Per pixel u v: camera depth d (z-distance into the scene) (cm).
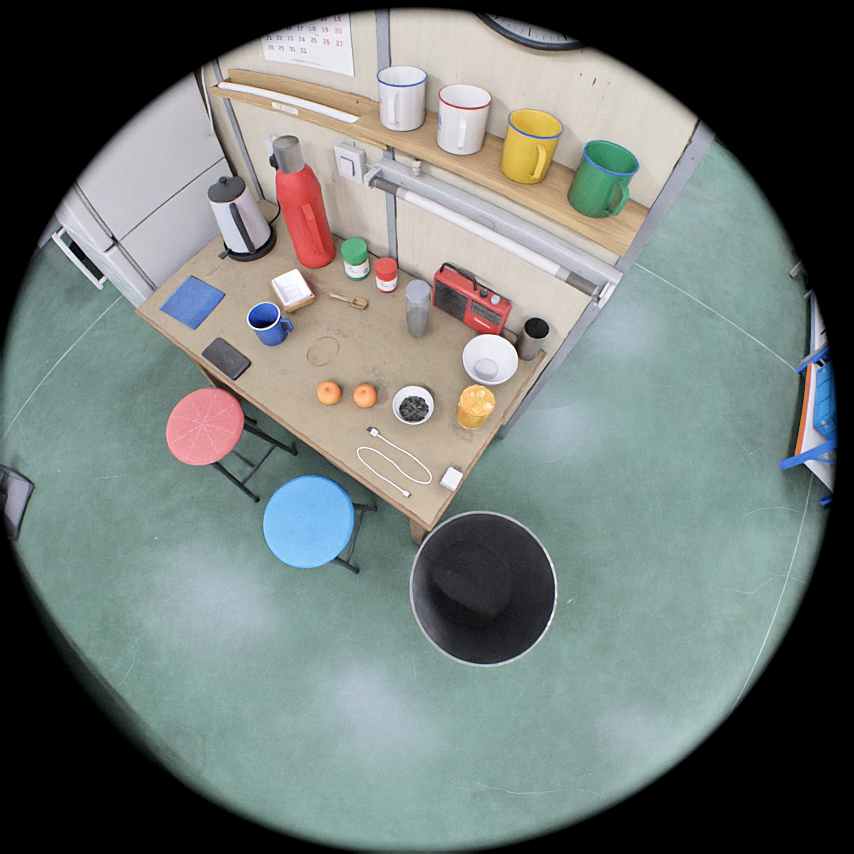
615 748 130.3
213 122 107.6
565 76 49.6
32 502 160.0
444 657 143.6
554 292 89.4
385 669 141.8
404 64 62.2
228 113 99.4
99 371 185.6
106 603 146.2
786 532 160.2
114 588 148.7
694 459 173.1
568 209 58.4
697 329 200.1
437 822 121.0
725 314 204.9
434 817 121.8
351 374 103.0
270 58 74.2
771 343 199.1
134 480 165.7
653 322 200.6
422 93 59.9
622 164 53.9
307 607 149.3
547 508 164.6
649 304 205.0
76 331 194.8
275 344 105.0
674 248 222.1
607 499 166.2
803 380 191.1
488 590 151.3
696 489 168.0
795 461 161.8
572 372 188.3
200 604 148.2
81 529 156.9
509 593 150.7
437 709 136.8
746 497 166.6
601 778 125.9
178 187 106.4
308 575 153.6
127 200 94.7
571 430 177.4
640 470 171.0
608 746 130.8
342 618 148.1
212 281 114.1
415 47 58.0
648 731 132.1
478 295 96.3
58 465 167.1
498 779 127.4
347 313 110.0
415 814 122.2
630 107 47.8
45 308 201.7
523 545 138.6
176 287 113.4
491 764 129.5
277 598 150.1
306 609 149.0
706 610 148.9
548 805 122.7
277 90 82.0
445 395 101.2
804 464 172.7
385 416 98.9
